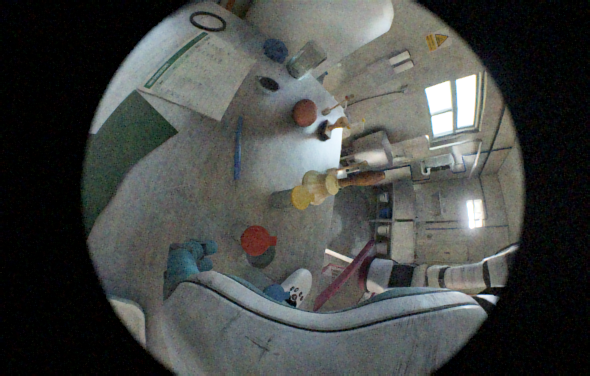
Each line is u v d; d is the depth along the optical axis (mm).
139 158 108
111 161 81
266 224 230
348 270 476
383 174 196
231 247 185
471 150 1204
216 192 181
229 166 197
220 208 182
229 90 195
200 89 160
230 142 200
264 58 253
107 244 72
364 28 269
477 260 1195
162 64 111
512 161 766
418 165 1986
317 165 334
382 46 702
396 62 745
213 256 166
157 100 120
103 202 73
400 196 2240
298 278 233
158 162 128
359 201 2397
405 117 1282
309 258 286
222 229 181
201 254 82
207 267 100
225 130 194
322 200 313
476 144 1079
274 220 241
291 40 330
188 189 154
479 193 1460
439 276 268
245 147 217
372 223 2756
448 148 1393
